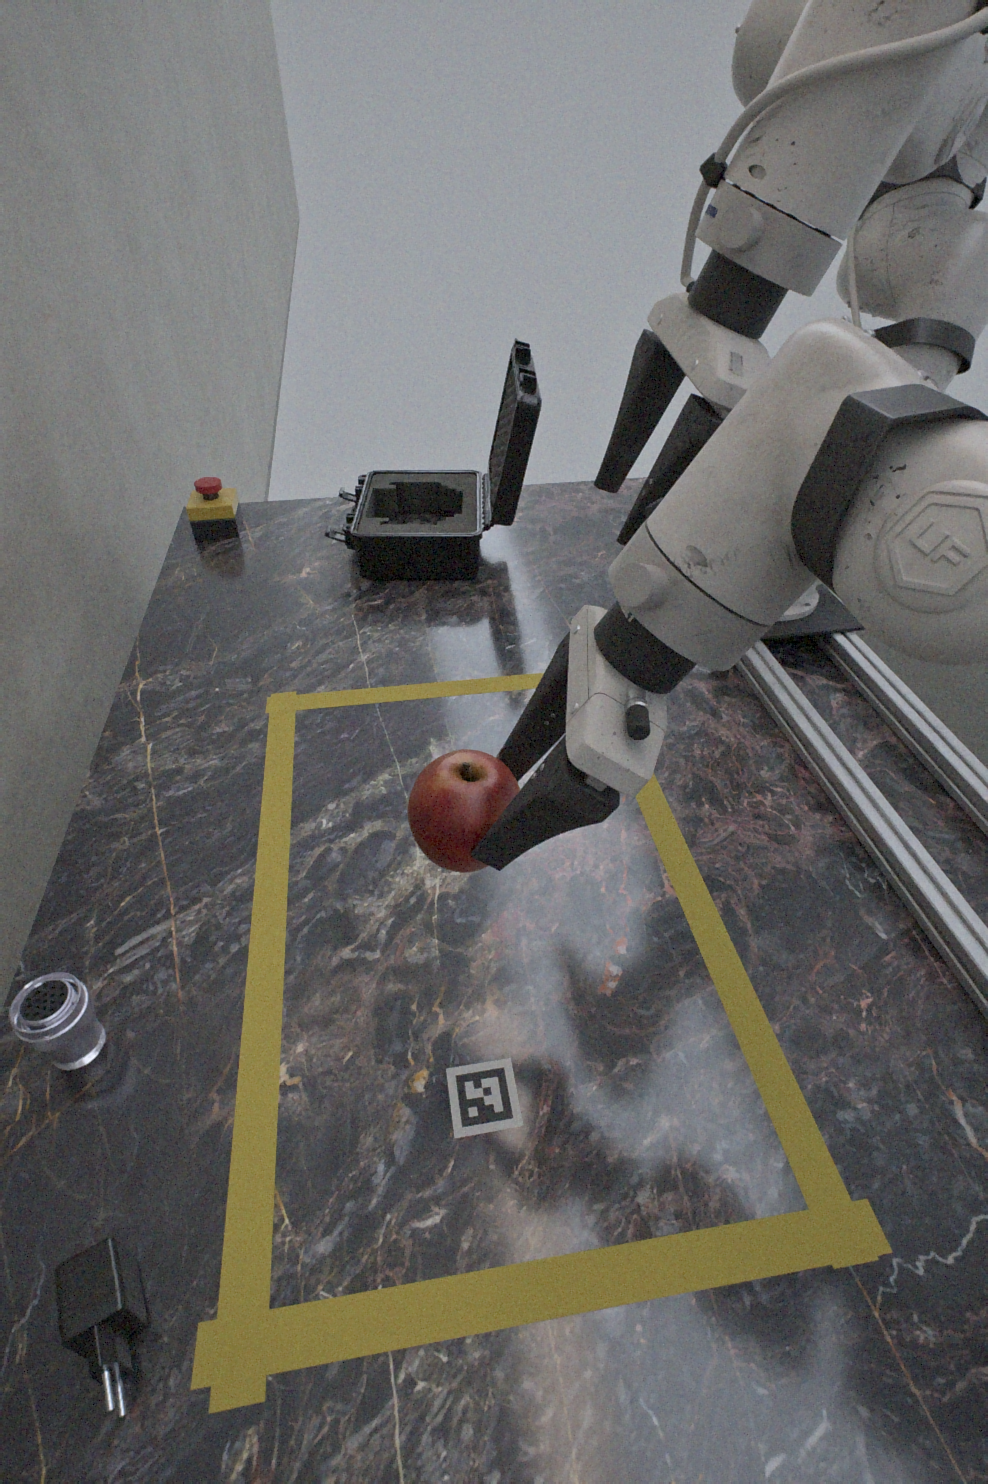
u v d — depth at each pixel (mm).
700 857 671
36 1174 472
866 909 628
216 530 1138
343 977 578
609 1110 503
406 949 597
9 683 785
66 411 1031
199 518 1122
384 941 603
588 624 392
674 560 309
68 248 1115
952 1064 528
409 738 794
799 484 271
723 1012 557
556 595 1022
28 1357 404
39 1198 462
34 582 872
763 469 282
